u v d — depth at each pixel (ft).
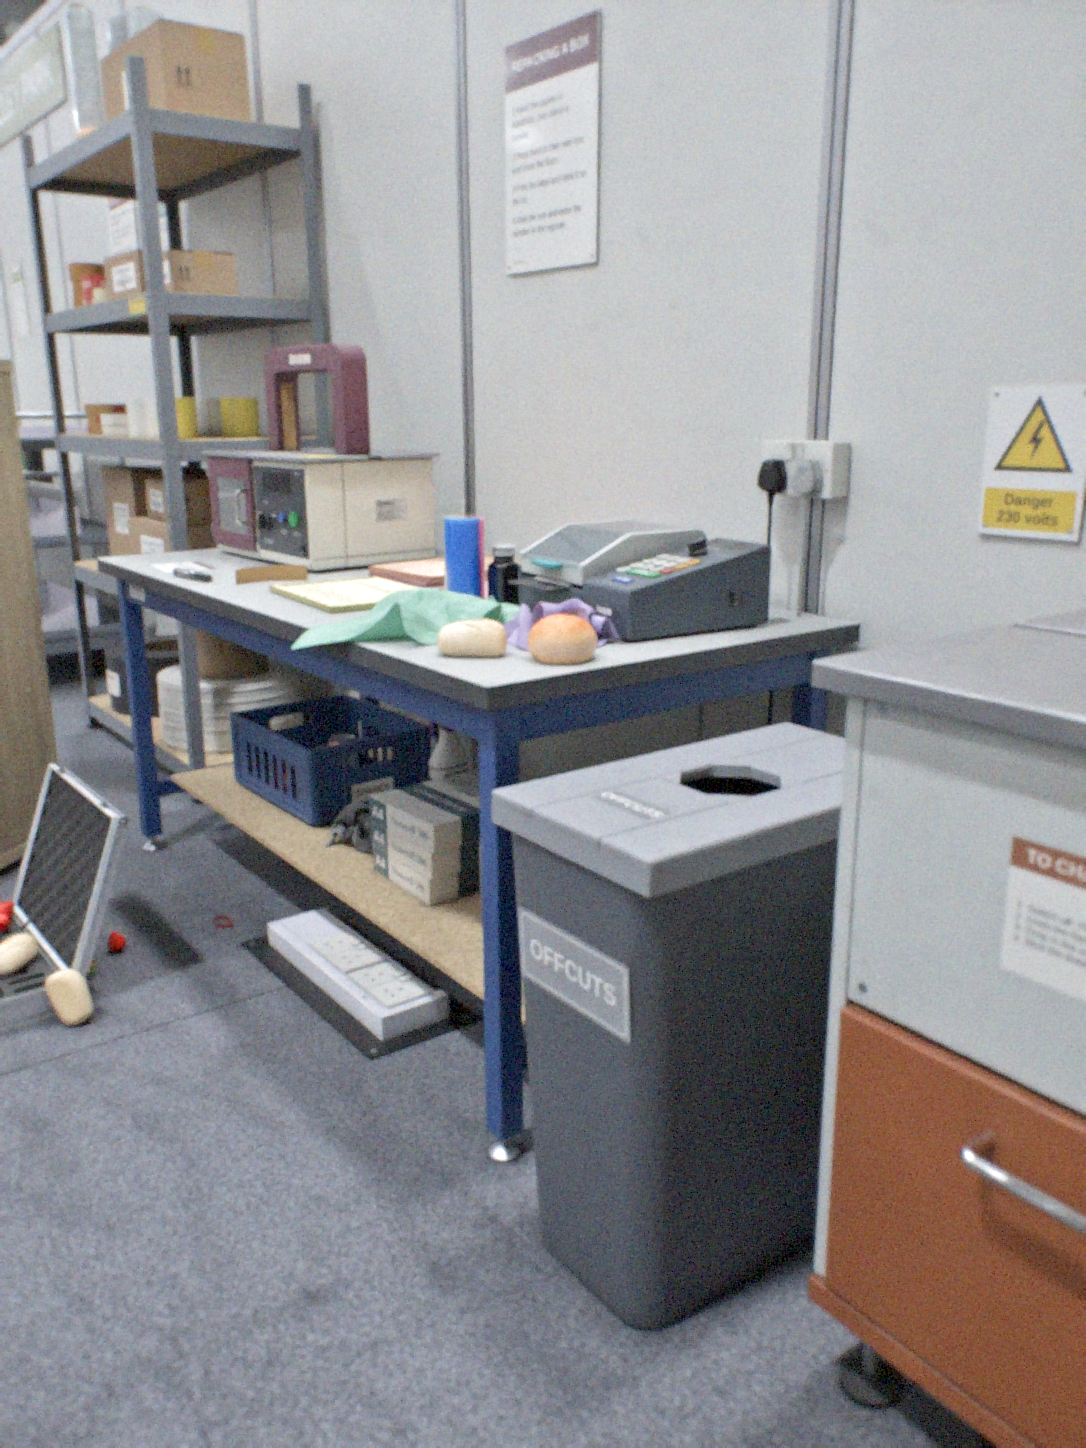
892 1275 3.829
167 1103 5.964
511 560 6.484
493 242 8.191
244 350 11.820
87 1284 4.756
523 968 4.609
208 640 10.848
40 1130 5.760
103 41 13.567
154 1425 4.104
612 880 4.014
